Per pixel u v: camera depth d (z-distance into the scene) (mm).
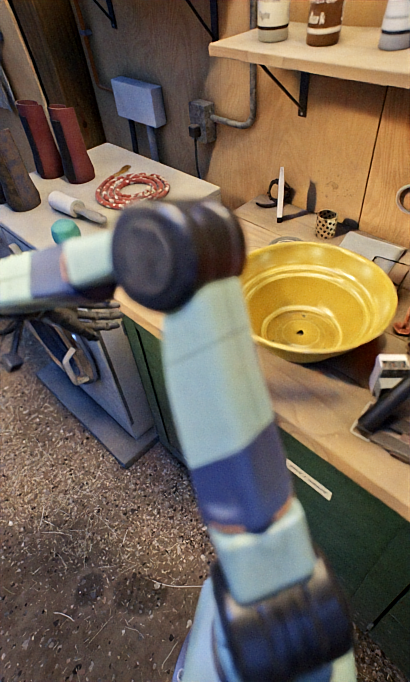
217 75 1198
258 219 1215
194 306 350
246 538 381
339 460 691
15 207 1235
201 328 353
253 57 825
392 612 936
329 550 1004
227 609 393
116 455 1607
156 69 1353
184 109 1365
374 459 679
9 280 505
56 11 1478
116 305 817
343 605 399
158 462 1629
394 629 980
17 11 1514
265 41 853
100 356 1287
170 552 1398
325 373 807
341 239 1120
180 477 1581
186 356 370
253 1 991
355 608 1081
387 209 1061
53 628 1277
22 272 489
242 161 1314
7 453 1694
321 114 1043
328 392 775
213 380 361
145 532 1448
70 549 1423
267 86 1105
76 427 1762
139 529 1457
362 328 782
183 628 1251
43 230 1170
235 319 382
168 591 1319
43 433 1749
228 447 371
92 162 1475
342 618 395
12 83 1838
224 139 1315
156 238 339
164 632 1248
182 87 1317
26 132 1301
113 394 1454
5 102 1884
